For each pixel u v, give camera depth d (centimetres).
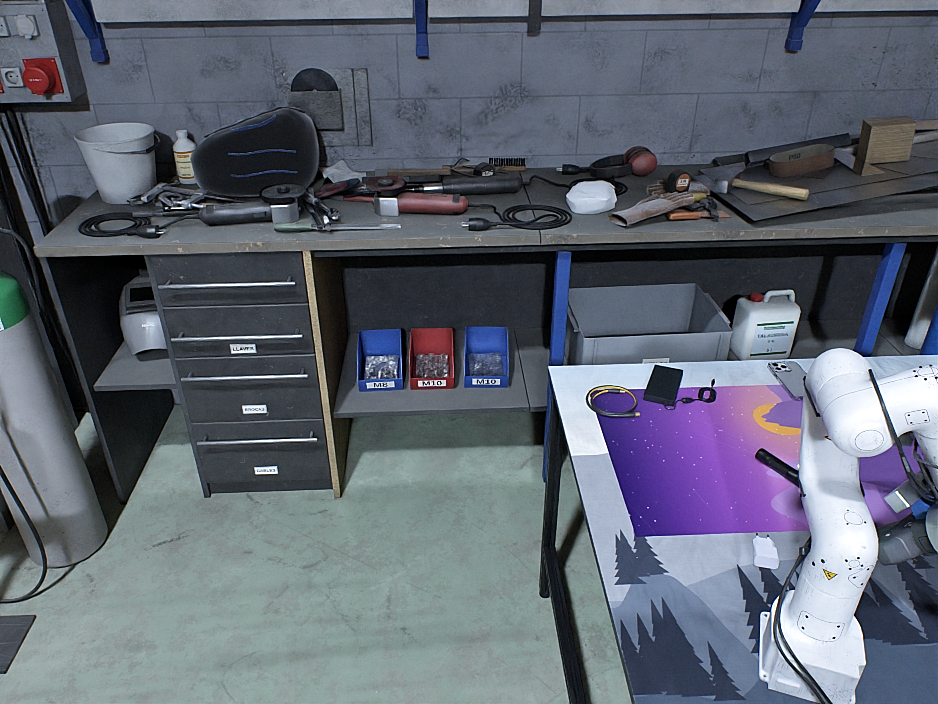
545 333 289.2
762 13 238.5
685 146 259.8
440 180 238.8
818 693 104.3
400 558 234.2
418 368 264.5
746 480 147.3
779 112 255.1
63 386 283.2
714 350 248.9
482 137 255.1
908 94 253.9
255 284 210.1
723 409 167.5
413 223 217.6
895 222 215.4
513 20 236.3
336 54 239.3
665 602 122.2
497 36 238.6
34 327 202.4
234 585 225.6
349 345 282.6
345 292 281.1
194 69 239.7
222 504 255.6
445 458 275.5
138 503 256.3
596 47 241.6
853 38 243.7
